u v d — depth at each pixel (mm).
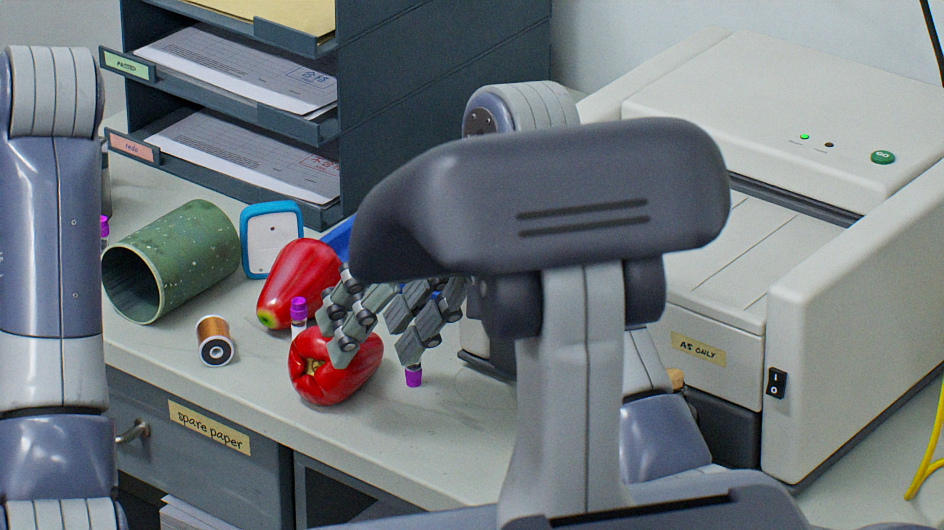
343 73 2346
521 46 2549
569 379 1297
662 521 1215
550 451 1316
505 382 2155
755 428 1994
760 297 2013
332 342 2056
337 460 2089
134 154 2506
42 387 1736
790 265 2056
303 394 2115
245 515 2214
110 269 2264
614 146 1285
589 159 1281
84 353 1753
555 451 1314
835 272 1961
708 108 2188
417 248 1346
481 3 2480
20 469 1717
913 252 2045
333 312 2049
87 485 1723
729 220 2120
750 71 2248
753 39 2304
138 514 3288
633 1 2570
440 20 2437
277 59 2477
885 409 2084
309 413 2121
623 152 1284
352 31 2341
